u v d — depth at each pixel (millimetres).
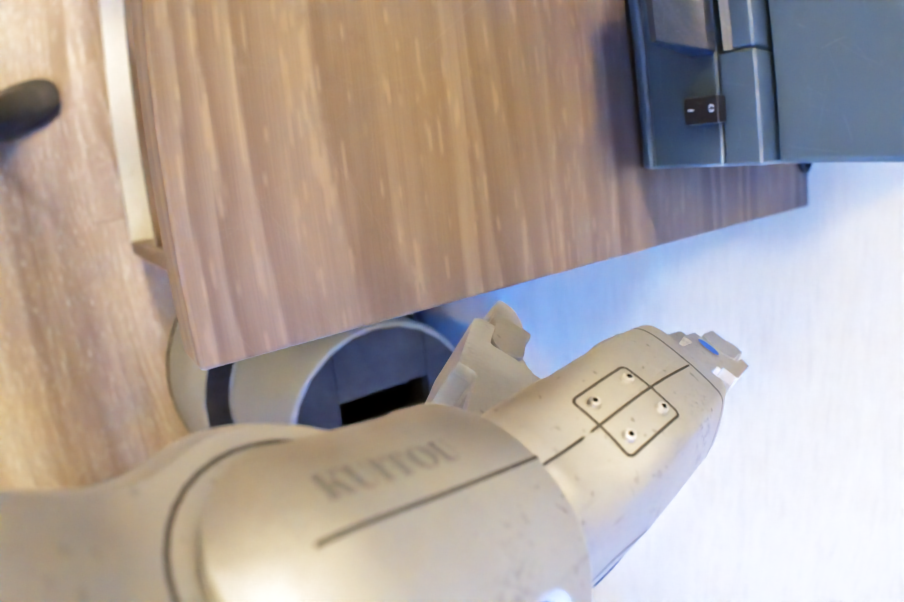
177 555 53
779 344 507
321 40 186
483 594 63
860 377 446
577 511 94
